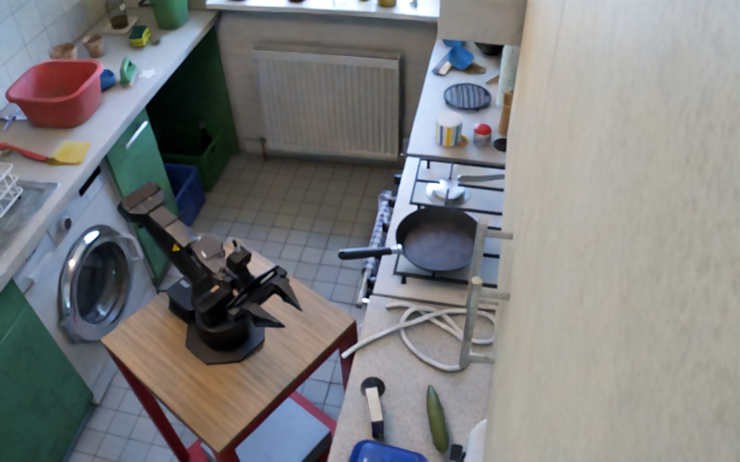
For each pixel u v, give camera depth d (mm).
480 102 2222
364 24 2773
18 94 2143
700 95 145
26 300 1795
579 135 326
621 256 207
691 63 154
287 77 2946
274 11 2806
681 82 161
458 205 1831
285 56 2854
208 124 3349
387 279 1632
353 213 3110
